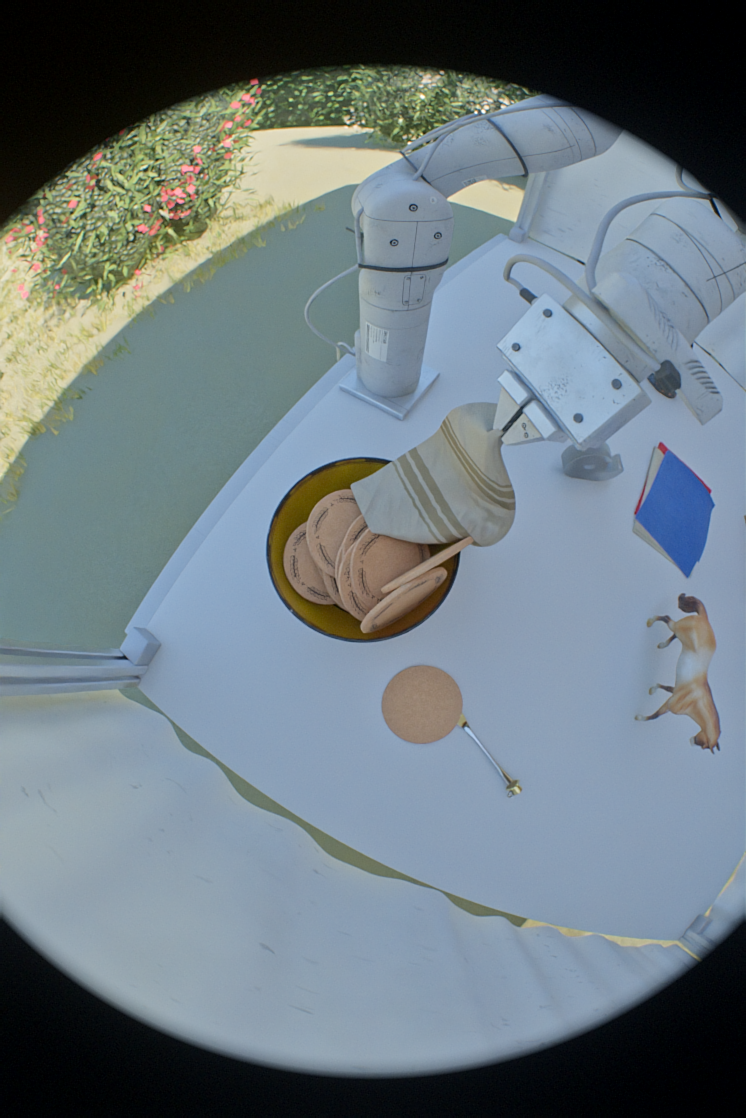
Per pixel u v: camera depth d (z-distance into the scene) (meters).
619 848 0.380
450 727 0.419
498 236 0.691
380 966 0.203
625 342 0.115
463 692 0.442
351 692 0.442
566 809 0.402
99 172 0.745
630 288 0.092
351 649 0.454
